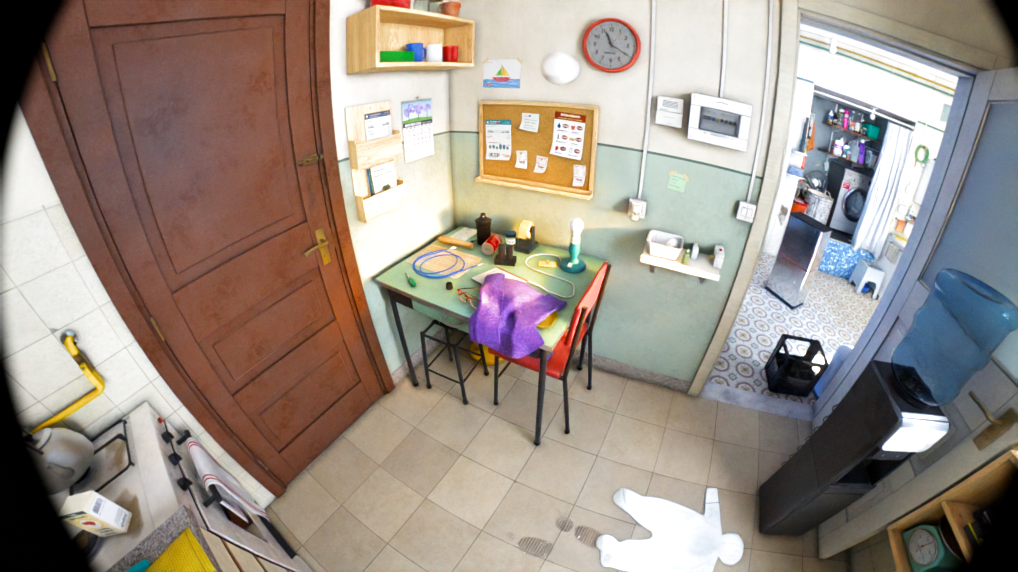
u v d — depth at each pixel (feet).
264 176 2.937
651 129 4.234
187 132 1.921
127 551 0.703
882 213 7.772
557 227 5.628
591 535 3.542
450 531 3.553
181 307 2.193
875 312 3.668
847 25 2.164
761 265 10.428
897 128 6.355
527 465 4.641
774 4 2.576
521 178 5.500
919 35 1.629
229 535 1.434
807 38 6.919
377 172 4.472
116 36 1.000
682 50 3.514
